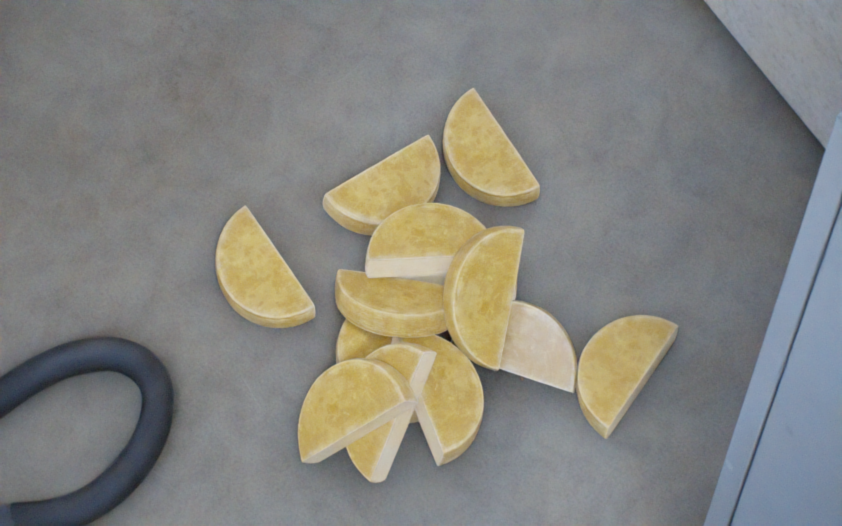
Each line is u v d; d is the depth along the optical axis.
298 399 2.388
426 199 2.474
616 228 2.492
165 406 2.347
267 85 2.571
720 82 2.585
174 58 2.586
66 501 2.290
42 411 2.376
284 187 2.509
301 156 2.528
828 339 1.638
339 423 2.310
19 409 2.377
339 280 2.387
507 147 2.503
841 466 1.713
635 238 2.487
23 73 2.572
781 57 2.524
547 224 2.493
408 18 2.618
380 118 2.553
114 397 2.385
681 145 2.544
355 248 2.474
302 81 2.574
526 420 2.382
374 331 2.355
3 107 2.550
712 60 2.598
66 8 2.615
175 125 2.544
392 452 2.332
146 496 2.333
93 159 2.521
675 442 2.373
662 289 2.458
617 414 2.354
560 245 2.481
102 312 2.432
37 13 2.611
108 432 2.366
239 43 2.597
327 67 2.584
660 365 2.415
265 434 2.369
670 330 2.399
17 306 2.433
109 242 2.472
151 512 2.325
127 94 2.562
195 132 2.540
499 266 2.348
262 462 2.354
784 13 2.475
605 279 2.462
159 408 2.343
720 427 2.382
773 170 2.531
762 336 2.434
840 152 1.502
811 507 1.793
